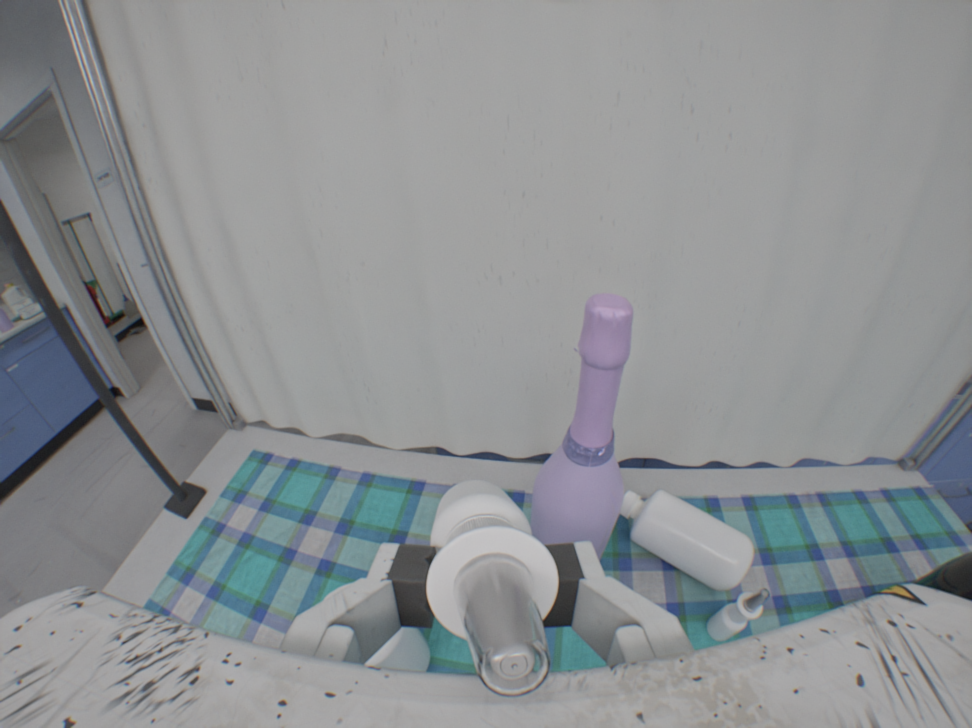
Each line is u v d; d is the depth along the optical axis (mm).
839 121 208
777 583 308
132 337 3288
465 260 382
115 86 289
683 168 283
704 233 313
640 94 247
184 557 386
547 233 352
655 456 501
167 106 307
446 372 460
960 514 755
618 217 316
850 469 409
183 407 2093
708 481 452
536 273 376
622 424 461
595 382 240
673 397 435
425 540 427
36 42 785
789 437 419
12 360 1407
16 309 1590
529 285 382
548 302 397
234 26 253
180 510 441
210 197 378
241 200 370
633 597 65
